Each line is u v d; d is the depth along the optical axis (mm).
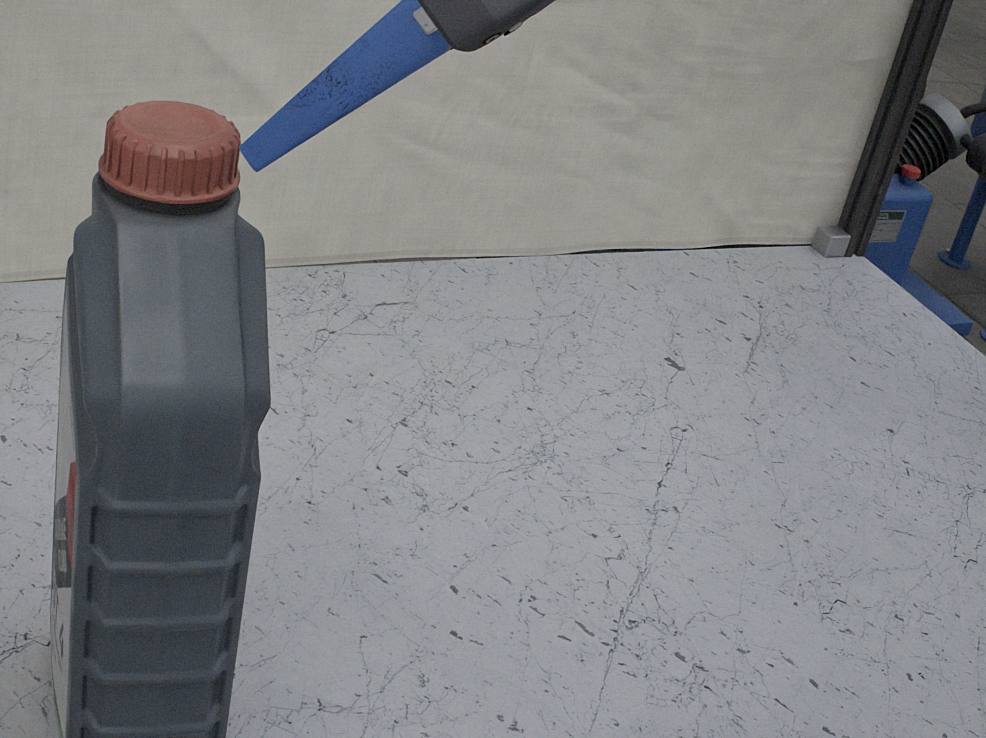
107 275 656
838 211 1630
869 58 1523
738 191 1549
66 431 707
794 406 1316
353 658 923
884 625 1064
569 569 1047
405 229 1384
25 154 1162
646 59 1396
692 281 1491
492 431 1179
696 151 1489
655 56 1399
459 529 1061
